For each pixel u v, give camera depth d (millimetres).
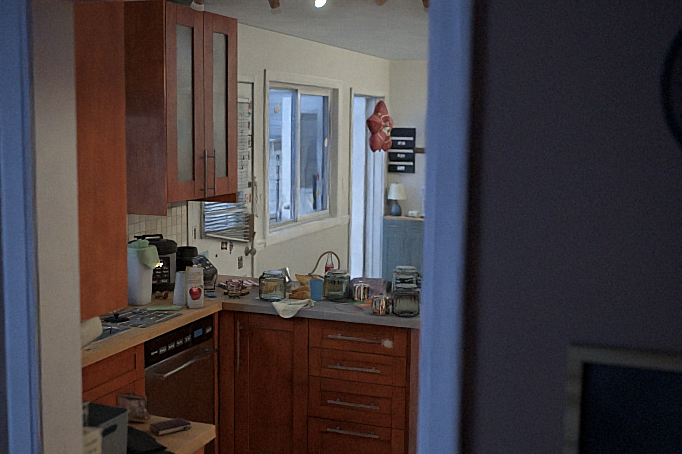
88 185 1955
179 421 2451
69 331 1751
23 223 1638
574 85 1277
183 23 4287
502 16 1303
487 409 1374
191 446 2350
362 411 3985
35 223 1644
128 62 4206
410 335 3865
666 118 1203
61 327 1727
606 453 1305
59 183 1698
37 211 1642
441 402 1384
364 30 5908
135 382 3544
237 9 4890
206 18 4497
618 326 1291
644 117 1248
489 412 1374
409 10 4828
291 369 4097
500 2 1302
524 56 1298
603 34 1255
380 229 8662
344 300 4224
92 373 3278
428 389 1392
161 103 4165
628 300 1282
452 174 1338
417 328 3828
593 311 1301
